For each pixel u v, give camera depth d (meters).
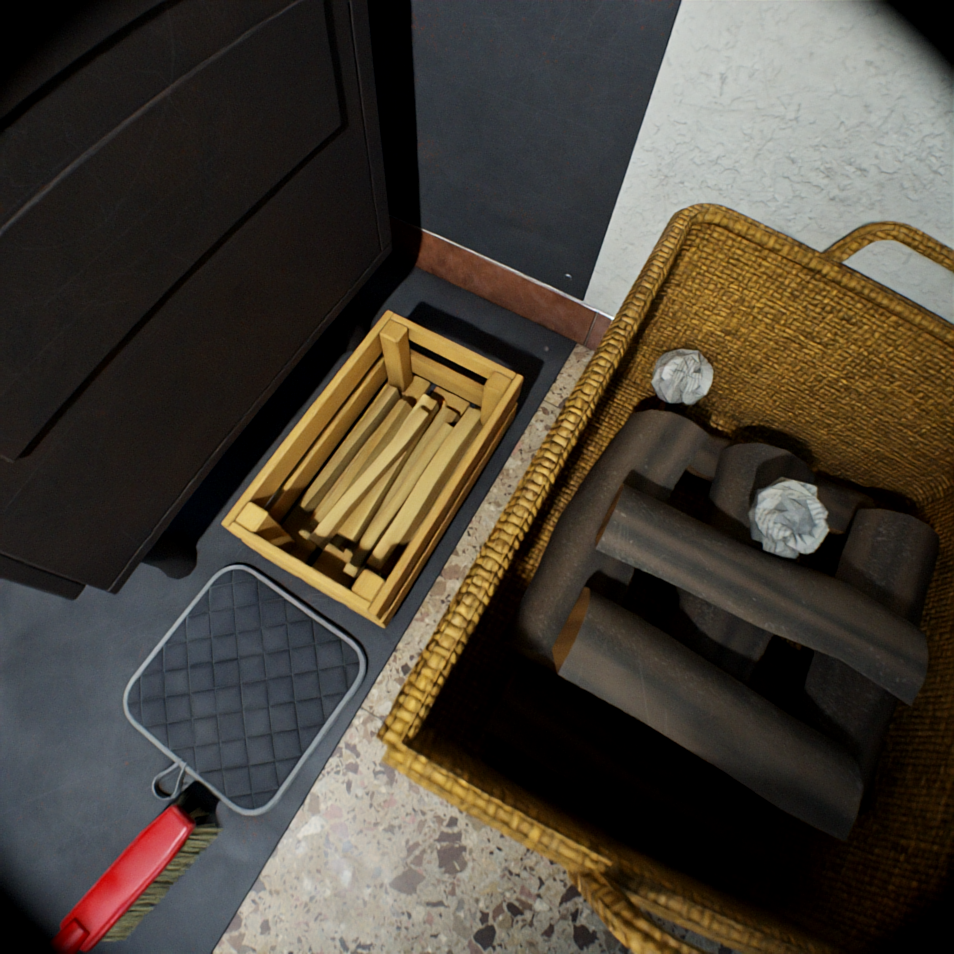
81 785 0.476
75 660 0.519
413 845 0.482
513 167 0.520
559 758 0.439
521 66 0.427
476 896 0.468
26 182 0.213
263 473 0.489
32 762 0.479
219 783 0.480
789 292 0.445
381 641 0.546
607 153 0.459
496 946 0.452
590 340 0.679
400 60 0.473
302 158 0.367
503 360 0.677
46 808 0.464
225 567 0.558
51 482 0.310
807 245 0.408
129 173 0.255
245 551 0.572
